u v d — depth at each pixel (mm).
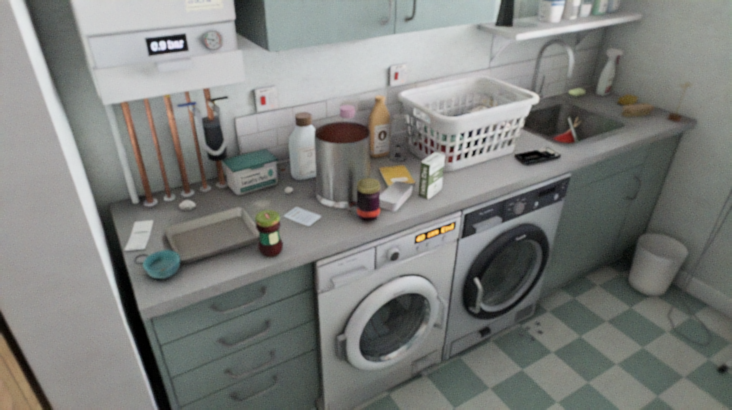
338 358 1839
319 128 1717
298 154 1818
